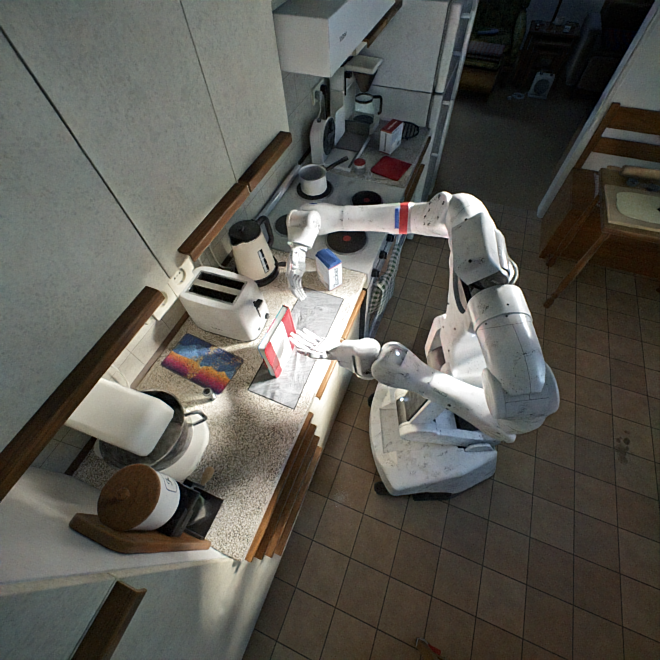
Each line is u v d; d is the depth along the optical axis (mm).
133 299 640
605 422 1934
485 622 1484
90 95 469
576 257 2504
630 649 1425
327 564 1612
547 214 2730
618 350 2176
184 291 1116
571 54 3911
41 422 516
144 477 598
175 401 973
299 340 1039
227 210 777
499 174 3204
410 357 879
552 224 2523
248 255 1243
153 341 1171
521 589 1542
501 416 587
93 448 1038
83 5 431
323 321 1264
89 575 407
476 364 864
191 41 596
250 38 733
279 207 1627
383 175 1715
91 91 468
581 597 1520
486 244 582
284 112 945
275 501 988
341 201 1638
